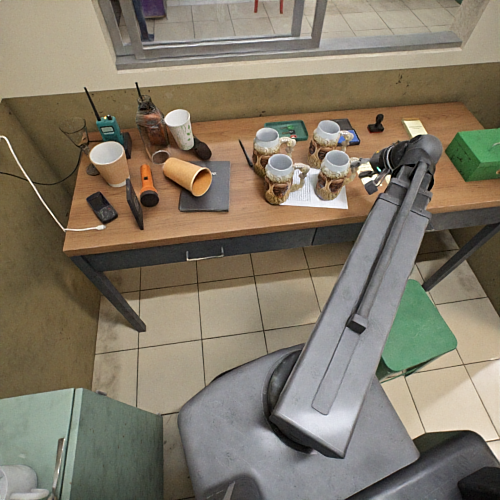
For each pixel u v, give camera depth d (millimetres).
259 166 998
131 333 1523
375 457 483
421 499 449
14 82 982
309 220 952
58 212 1289
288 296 1633
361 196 1005
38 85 1000
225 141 1136
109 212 945
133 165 1068
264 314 1581
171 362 1454
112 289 1149
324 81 1134
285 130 1166
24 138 1110
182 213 961
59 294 1221
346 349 413
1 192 957
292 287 1660
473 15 1050
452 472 466
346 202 990
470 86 1240
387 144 1138
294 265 1730
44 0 825
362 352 414
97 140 1135
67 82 1005
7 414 627
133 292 1636
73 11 853
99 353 1472
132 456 889
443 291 1655
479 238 1241
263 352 1482
